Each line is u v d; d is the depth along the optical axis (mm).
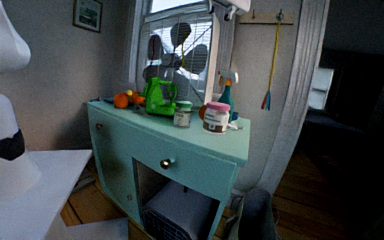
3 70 179
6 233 124
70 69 852
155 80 508
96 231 528
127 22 968
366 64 2539
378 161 632
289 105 557
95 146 636
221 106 359
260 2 529
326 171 1281
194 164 321
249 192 616
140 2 912
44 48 661
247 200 643
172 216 421
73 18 752
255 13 542
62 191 224
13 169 181
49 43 679
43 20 609
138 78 804
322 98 3301
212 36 521
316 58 457
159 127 398
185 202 495
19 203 170
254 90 642
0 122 161
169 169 368
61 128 875
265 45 569
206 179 313
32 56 614
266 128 645
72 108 933
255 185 722
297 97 530
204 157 304
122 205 633
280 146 605
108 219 617
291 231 628
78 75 921
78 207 634
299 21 458
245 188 757
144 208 476
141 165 502
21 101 612
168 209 449
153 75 757
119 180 579
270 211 488
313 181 1110
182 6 791
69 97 894
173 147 343
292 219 706
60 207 192
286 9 483
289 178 1168
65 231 314
